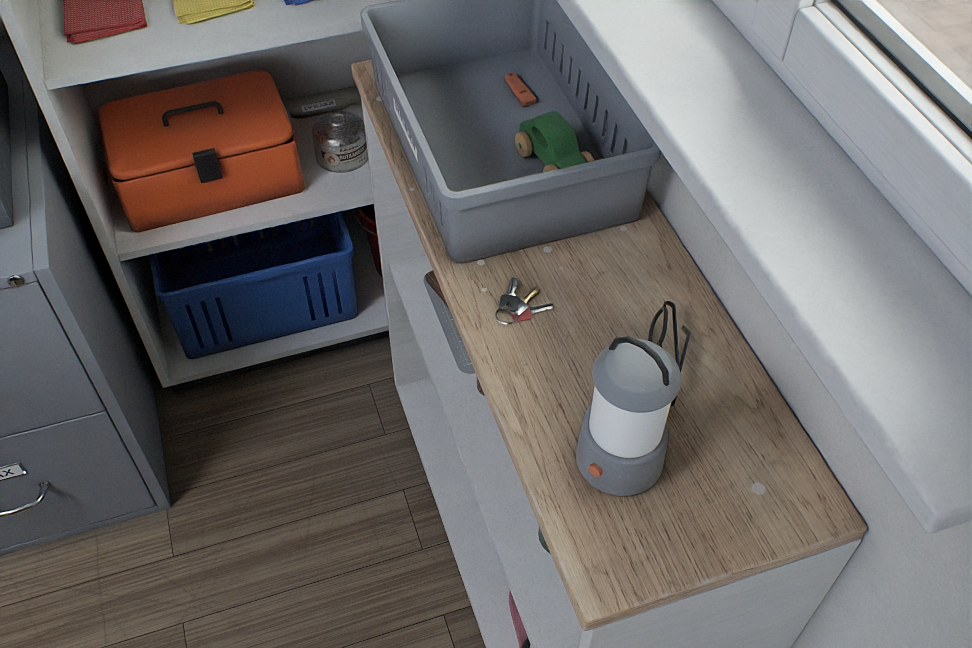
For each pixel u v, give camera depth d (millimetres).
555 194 1115
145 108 1790
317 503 1941
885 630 960
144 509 1907
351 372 2150
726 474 974
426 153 1105
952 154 753
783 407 1026
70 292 1490
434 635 1768
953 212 753
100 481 1794
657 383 848
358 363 2166
